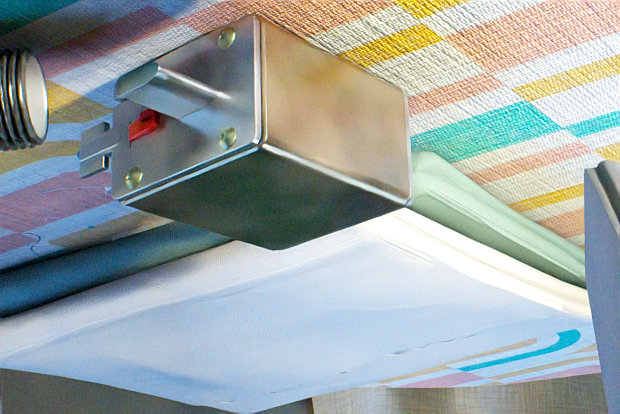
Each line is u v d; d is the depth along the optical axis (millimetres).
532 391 842
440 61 275
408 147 277
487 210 342
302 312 350
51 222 335
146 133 249
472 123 308
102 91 267
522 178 348
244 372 408
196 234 333
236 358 391
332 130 253
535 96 298
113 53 252
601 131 323
